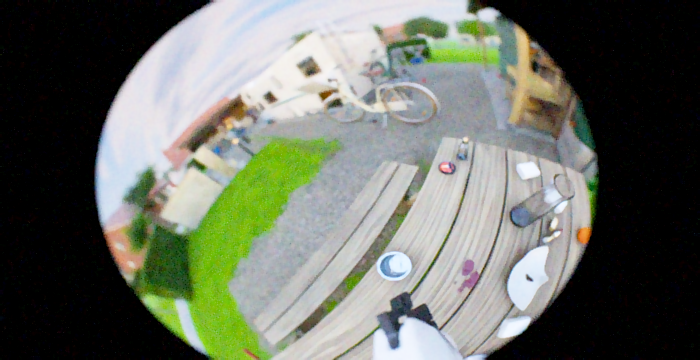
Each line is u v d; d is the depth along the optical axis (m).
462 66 2.846
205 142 9.005
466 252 0.267
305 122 3.588
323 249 0.738
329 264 0.667
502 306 0.118
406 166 0.874
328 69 2.150
